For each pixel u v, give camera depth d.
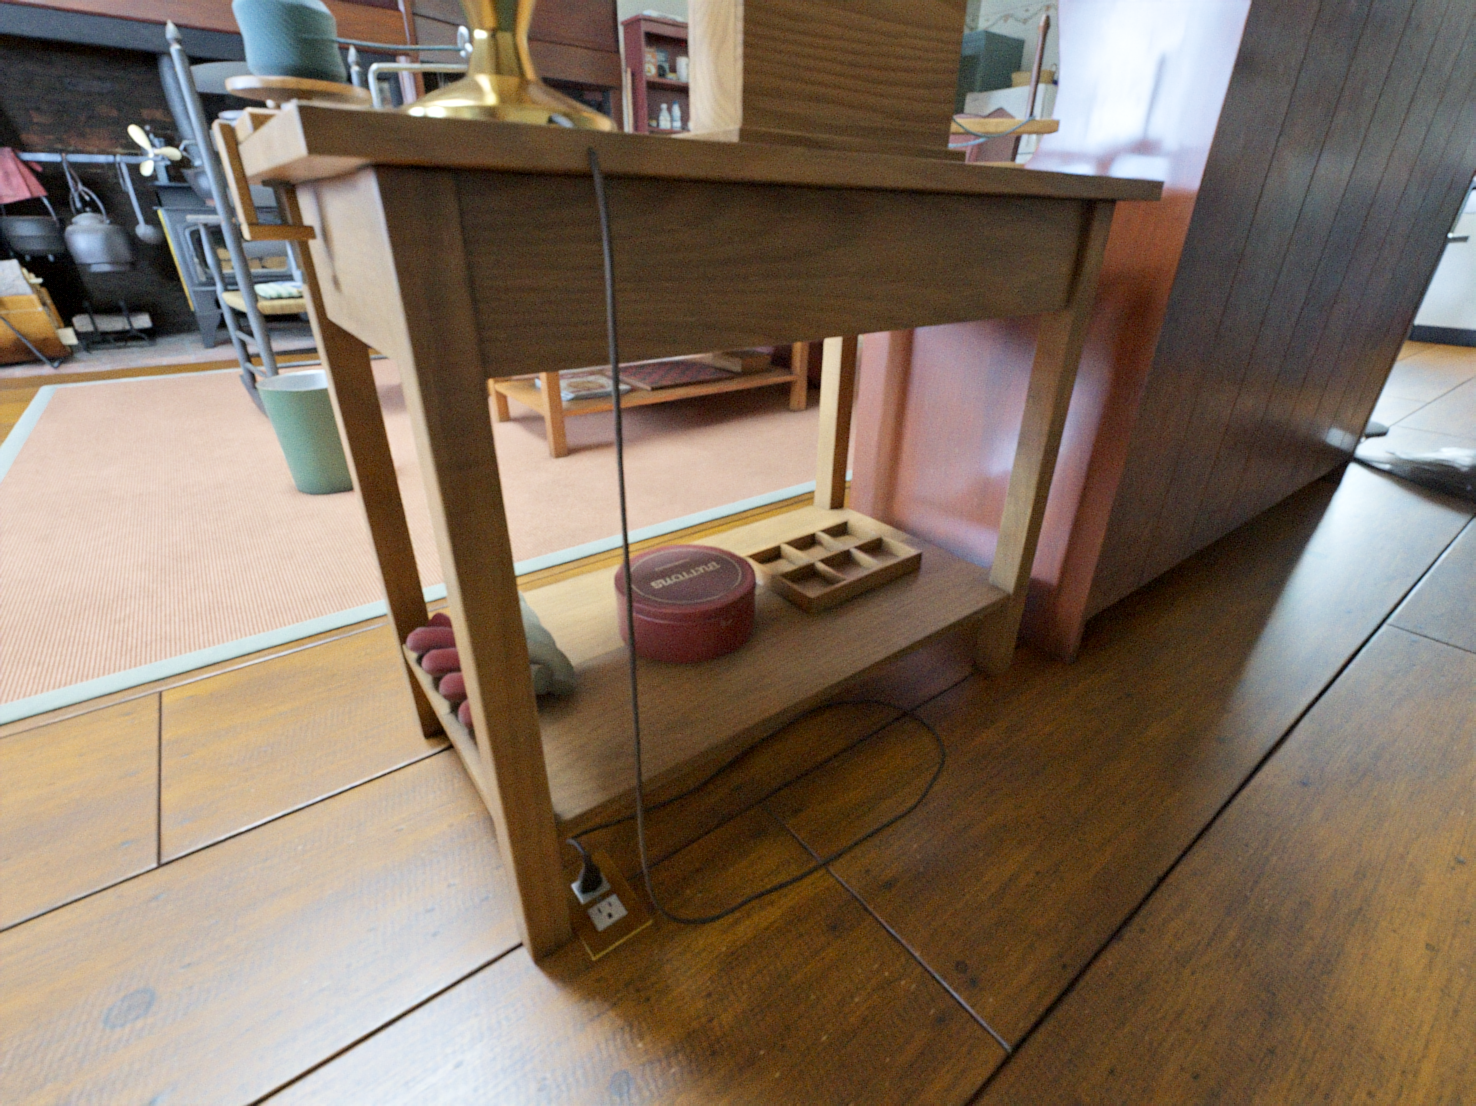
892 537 1.216
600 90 4.772
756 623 0.953
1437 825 0.849
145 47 3.276
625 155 0.413
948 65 0.582
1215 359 1.054
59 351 3.169
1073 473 1.044
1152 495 1.099
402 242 0.388
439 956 0.683
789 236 0.564
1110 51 0.861
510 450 2.129
